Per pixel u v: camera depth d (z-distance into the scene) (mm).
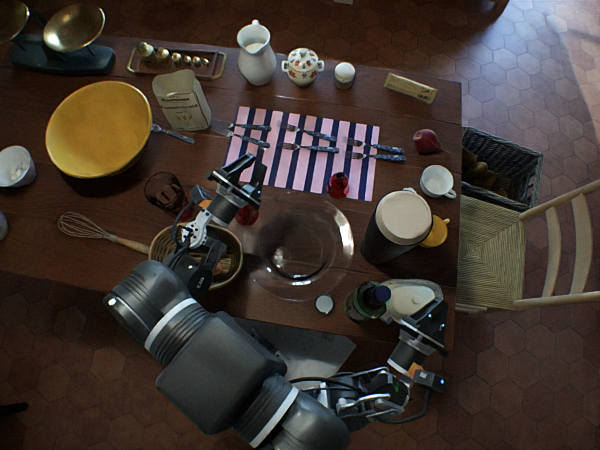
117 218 1011
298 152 1074
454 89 1149
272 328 1197
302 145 1081
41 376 1578
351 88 1144
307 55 1056
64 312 1667
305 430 452
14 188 1036
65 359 1604
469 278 1286
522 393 1579
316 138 1089
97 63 1121
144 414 1543
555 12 2265
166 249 959
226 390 443
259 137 1088
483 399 1573
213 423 432
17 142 1081
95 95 1013
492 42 2166
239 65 1075
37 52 1137
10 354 1603
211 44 2129
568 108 2034
